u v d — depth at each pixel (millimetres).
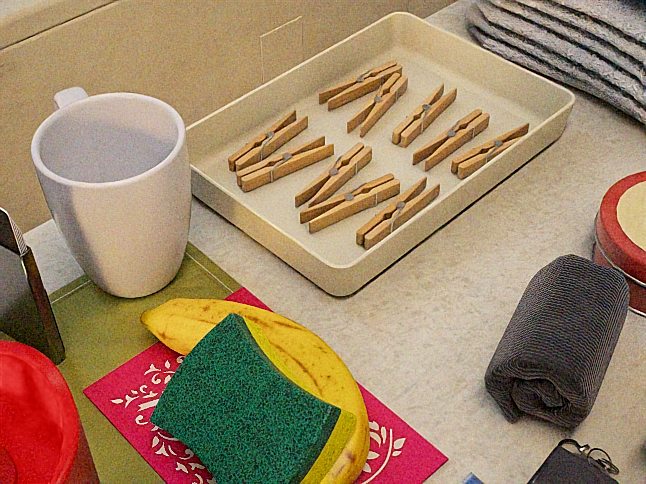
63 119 534
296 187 635
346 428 444
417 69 734
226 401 456
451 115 691
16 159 718
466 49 706
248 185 628
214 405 458
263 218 567
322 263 542
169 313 515
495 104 700
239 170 640
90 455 273
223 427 452
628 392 514
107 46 723
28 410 284
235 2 791
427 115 673
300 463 427
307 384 476
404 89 710
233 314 471
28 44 673
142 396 512
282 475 429
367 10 918
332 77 713
